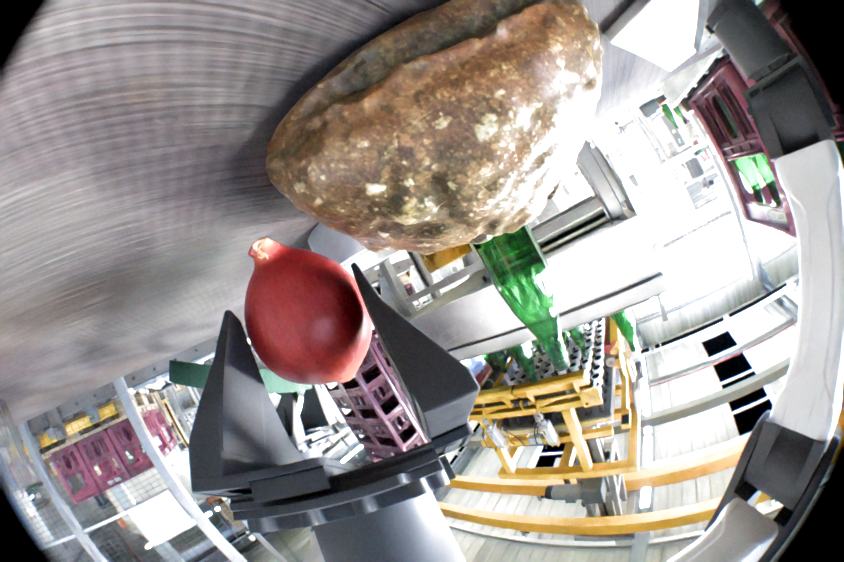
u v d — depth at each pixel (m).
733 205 1.272
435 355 0.092
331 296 0.122
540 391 1.293
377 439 2.482
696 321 4.933
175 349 0.347
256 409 0.107
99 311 0.118
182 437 1.752
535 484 2.694
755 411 1.803
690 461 1.428
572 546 2.362
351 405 2.506
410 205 0.097
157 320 0.208
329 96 0.085
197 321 0.294
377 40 0.075
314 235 0.249
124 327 0.167
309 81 0.089
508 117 0.075
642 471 1.822
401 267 2.946
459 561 0.068
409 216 0.101
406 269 2.981
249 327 0.116
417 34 0.073
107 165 0.055
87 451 0.614
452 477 0.126
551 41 0.060
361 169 0.088
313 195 0.098
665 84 0.384
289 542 4.789
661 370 4.809
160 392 1.689
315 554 0.213
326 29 0.068
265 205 0.163
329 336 0.118
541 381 1.296
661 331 5.714
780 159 0.056
